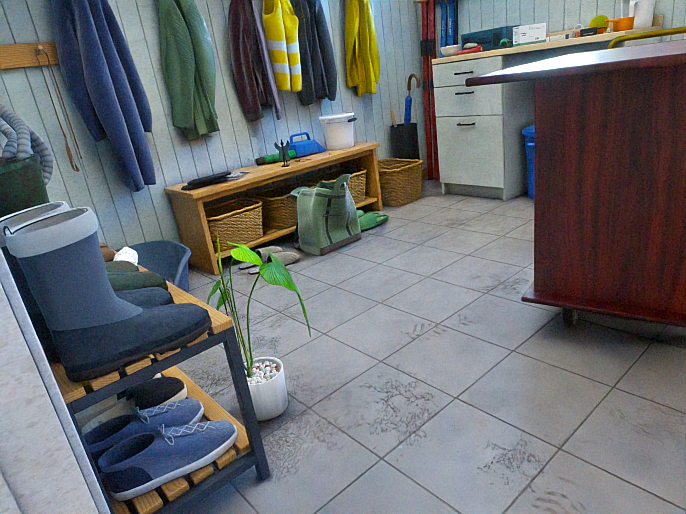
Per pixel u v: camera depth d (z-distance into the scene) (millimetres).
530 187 3016
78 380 872
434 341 1653
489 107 2900
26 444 660
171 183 2652
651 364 1384
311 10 2884
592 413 1236
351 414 1360
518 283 1973
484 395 1358
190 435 1106
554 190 1425
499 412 1286
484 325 1706
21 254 763
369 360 1600
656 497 991
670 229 1286
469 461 1145
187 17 2445
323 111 3229
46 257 776
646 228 1319
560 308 1647
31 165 975
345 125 2994
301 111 3115
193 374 1668
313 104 3166
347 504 1079
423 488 1093
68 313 819
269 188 3066
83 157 2348
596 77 1259
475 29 3322
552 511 993
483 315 1772
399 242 2622
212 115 2562
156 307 951
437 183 3749
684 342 1458
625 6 2627
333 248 2624
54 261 783
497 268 2137
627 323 1595
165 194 2642
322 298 2095
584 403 1274
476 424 1256
